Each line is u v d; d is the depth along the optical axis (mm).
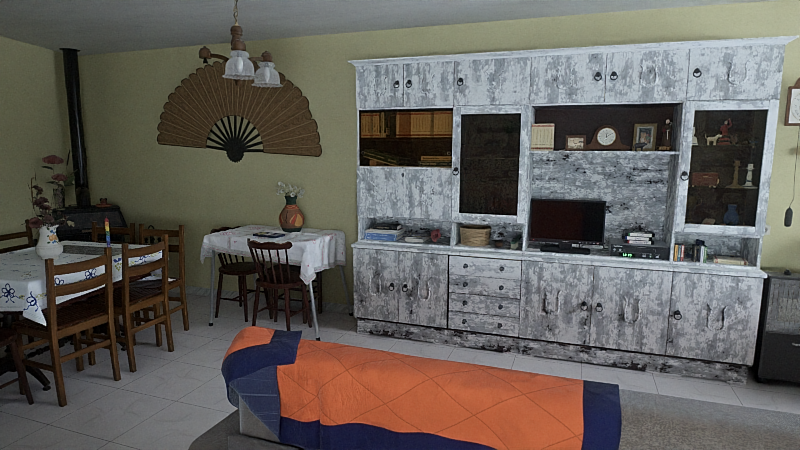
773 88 2952
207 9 3506
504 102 3483
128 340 3299
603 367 3447
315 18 3747
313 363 1404
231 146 4732
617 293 3340
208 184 4906
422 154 4117
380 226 4052
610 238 3633
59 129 5045
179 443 2528
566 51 3286
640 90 3191
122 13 3602
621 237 3698
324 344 1499
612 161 3645
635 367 3387
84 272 3051
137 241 5324
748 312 3096
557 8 3446
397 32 4062
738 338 3135
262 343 1470
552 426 1153
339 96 4312
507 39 3787
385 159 3907
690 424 1103
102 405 2896
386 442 1337
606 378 3280
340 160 4394
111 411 2831
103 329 3695
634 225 3657
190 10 3530
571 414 1159
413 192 3799
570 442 1136
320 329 4161
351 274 4518
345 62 4249
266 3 3362
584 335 3451
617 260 3395
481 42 3854
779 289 3082
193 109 4804
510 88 3456
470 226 3981
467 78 3544
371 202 3927
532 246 3785
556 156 3770
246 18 3748
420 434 1304
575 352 3508
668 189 3495
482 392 1241
